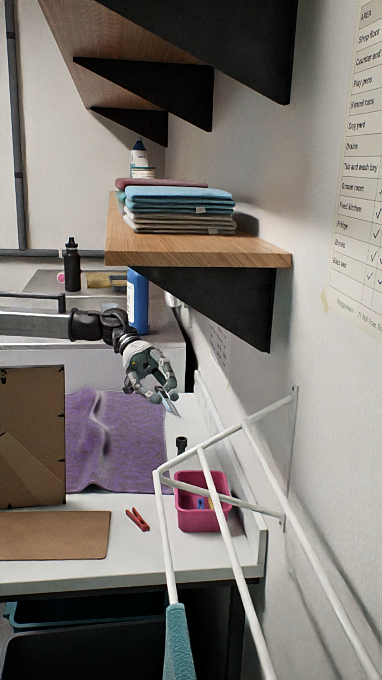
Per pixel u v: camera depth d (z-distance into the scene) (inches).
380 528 23.52
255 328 39.68
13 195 115.01
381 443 23.37
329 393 28.96
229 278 38.31
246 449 47.18
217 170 59.15
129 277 72.65
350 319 26.22
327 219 29.04
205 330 67.61
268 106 39.78
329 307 28.75
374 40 23.62
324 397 29.65
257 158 42.89
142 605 66.82
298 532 23.98
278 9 33.69
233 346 51.96
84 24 45.07
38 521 45.24
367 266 24.43
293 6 33.76
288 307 35.60
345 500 27.06
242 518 45.79
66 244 96.34
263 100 41.07
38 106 110.69
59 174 115.04
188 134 81.20
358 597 25.69
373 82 23.74
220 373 58.12
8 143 111.94
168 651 22.44
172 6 32.85
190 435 61.18
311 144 31.28
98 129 113.51
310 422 31.78
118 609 66.55
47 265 120.22
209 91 61.49
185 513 43.92
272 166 38.90
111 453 56.15
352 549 26.30
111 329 50.67
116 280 106.10
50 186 115.49
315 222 30.76
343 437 27.23
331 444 28.74
